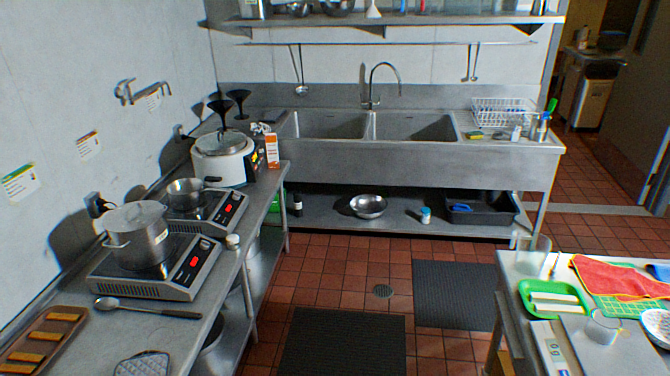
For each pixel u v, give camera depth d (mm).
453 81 3109
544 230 3307
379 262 3029
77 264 1858
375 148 2713
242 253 1954
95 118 1989
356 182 2867
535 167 2635
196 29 2979
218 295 1711
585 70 4880
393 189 3547
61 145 1788
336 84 3209
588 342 1215
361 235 3324
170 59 2644
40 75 1665
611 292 1459
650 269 1553
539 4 2547
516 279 1540
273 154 2649
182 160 2776
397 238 3272
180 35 2757
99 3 1983
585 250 3075
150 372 1373
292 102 3332
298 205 3155
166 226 1738
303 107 3340
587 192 3794
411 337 2431
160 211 1712
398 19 2653
